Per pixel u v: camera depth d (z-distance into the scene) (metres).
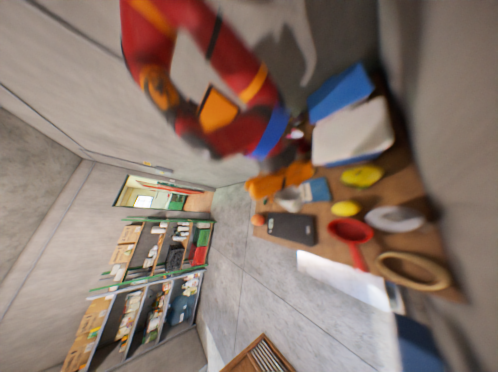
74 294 1.633
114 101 0.719
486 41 0.100
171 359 1.644
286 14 0.348
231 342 1.447
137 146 1.275
